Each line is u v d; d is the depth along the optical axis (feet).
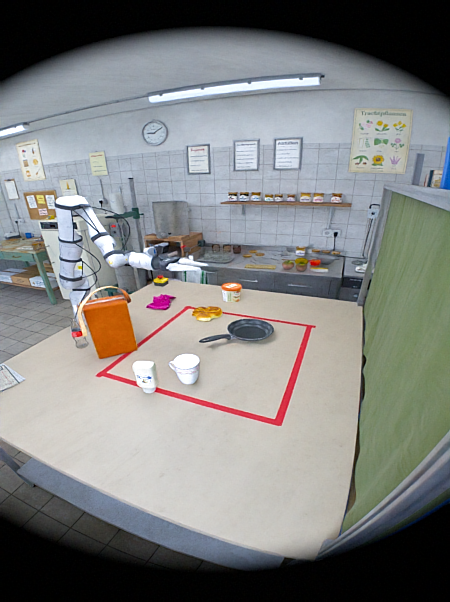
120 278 10.311
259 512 1.932
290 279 7.366
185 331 4.533
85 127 9.435
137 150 9.254
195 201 9.501
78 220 9.373
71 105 7.313
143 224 10.469
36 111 7.454
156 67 4.988
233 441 2.589
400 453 1.362
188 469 2.315
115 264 3.690
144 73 5.299
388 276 3.237
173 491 2.119
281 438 2.601
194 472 2.286
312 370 3.546
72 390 3.281
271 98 7.091
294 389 3.234
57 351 4.064
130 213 9.817
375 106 6.336
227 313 5.095
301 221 8.607
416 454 1.142
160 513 1.937
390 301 2.800
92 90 6.159
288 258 8.477
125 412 2.957
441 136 6.132
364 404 2.774
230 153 8.289
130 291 10.536
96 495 3.691
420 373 1.469
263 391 3.221
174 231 8.784
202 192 9.250
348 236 8.330
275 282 7.565
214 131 8.096
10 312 11.073
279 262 8.106
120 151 9.484
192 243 9.224
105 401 3.112
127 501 2.031
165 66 4.962
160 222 8.687
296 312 5.070
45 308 11.364
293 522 1.837
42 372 3.600
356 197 7.700
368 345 3.695
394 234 3.311
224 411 2.951
